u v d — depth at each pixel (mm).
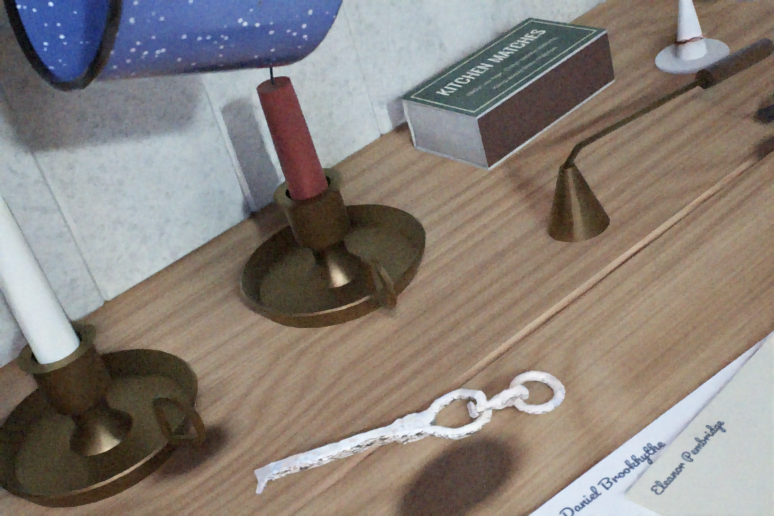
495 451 470
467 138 667
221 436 524
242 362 569
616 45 765
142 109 627
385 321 567
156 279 660
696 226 567
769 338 478
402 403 511
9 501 524
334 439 502
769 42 688
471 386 509
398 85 733
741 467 424
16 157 591
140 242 651
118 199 635
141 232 650
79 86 327
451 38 749
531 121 680
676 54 724
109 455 529
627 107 688
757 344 481
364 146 733
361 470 481
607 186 619
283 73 677
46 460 538
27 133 593
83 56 363
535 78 672
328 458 488
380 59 718
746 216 563
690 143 635
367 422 506
